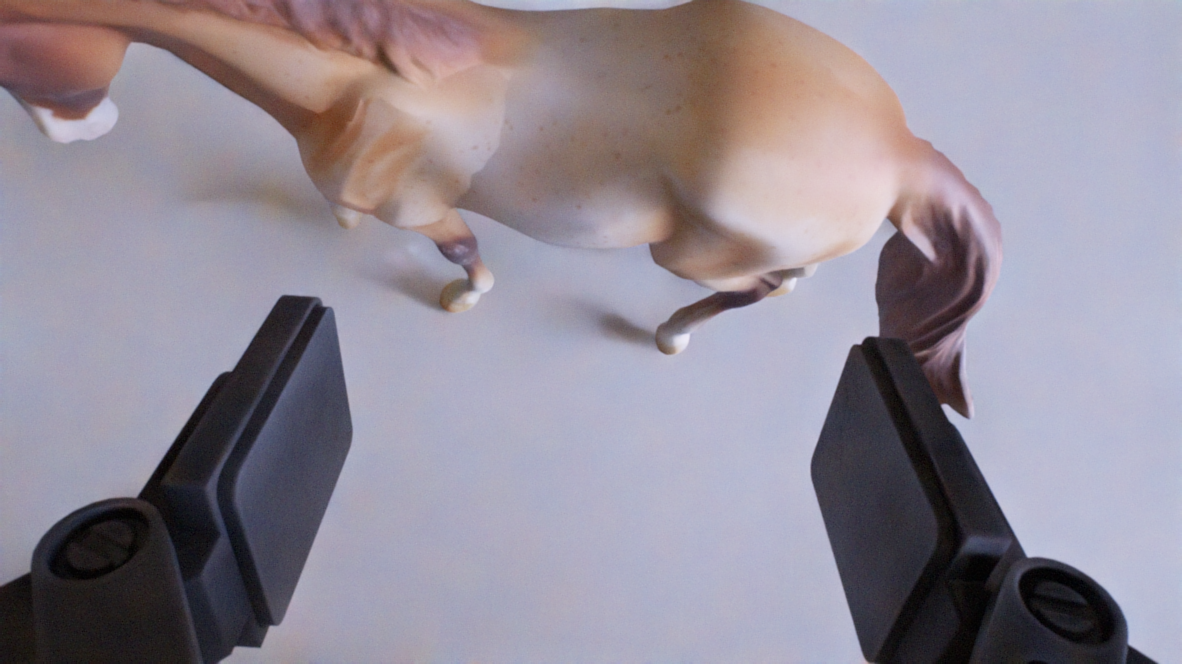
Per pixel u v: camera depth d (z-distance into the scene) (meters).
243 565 0.091
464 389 0.243
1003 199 0.271
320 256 0.255
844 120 0.137
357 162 0.148
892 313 0.190
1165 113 0.284
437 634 0.221
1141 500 0.240
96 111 0.147
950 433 0.096
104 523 0.080
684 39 0.136
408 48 0.129
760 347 0.251
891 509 0.098
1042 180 0.273
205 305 0.249
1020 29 0.293
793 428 0.243
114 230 0.255
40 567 0.075
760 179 0.132
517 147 0.143
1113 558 0.235
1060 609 0.080
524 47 0.138
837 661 0.223
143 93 0.271
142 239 0.255
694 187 0.133
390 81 0.132
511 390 0.244
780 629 0.225
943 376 0.204
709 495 0.236
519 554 0.229
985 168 0.274
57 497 0.229
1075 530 0.237
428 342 0.247
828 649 0.224
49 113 0.142
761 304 0.255
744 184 0.132
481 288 0.233
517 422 0.241
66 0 0.114
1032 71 0.287
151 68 0.274
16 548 0.224
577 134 0.139
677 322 0.226
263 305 0.249
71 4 0.115
